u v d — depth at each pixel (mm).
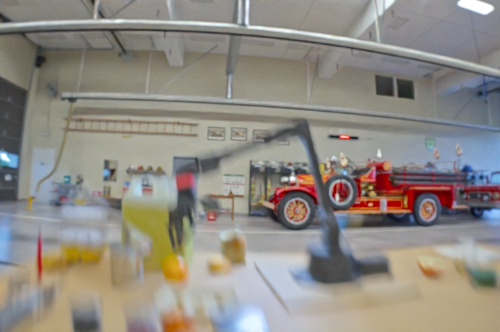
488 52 9333
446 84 11974
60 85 10905
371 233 7073
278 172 11034
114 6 8222
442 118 12674
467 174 8452
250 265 944
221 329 401
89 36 10047
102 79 11129
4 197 8961
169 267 686
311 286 707
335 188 8253
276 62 11984
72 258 801
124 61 10665
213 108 11503
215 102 10635
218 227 7713
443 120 11634
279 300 639
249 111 11646
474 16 7365
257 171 10924
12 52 8910
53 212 7915
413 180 8386
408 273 818
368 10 7711
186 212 732
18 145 9767
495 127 12002
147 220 857
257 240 6046
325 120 11959
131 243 852
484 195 9126
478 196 9358
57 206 9587
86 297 560
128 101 11163
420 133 12437
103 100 11054
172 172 11087
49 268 682
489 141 12927
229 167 11342
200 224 8109
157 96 10384
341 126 12013
